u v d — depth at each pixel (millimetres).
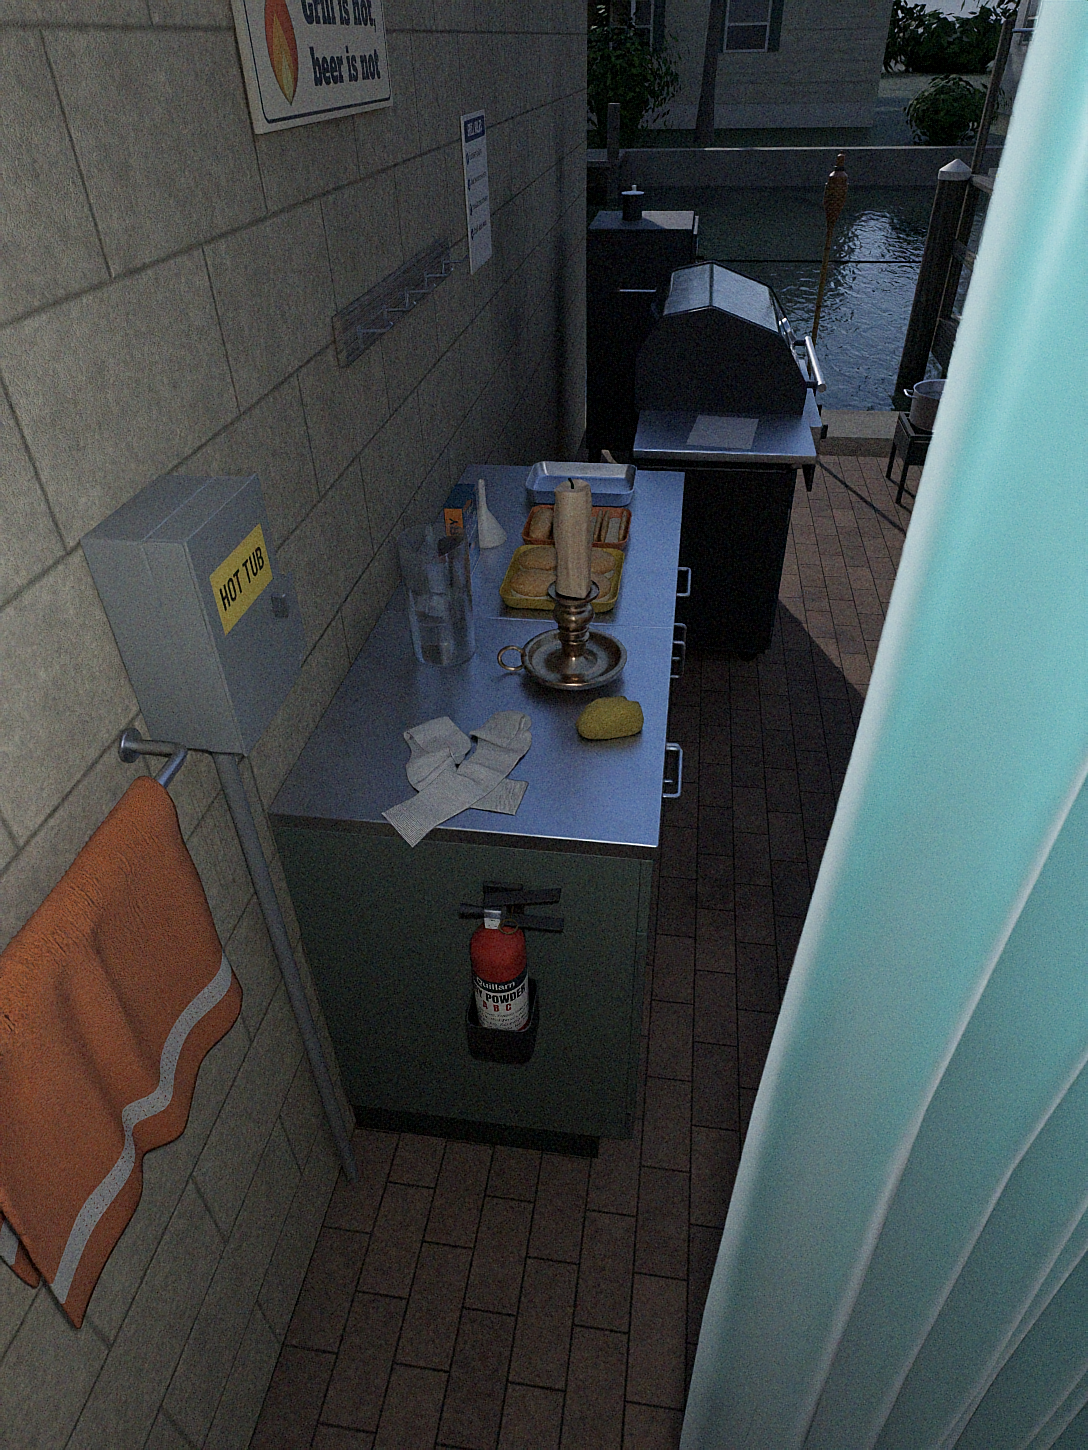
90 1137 827
